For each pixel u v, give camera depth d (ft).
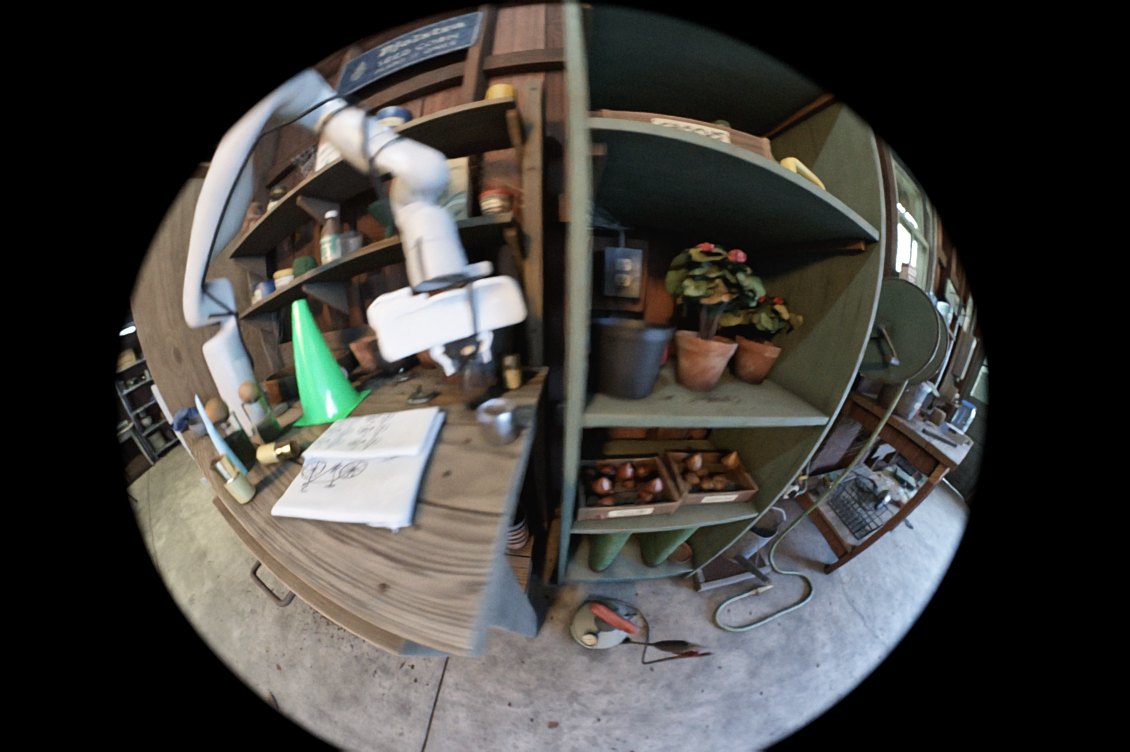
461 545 0.460
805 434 1.008
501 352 1.395
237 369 0.642
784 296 1.118
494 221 0.991
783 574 1.716
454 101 0.837
